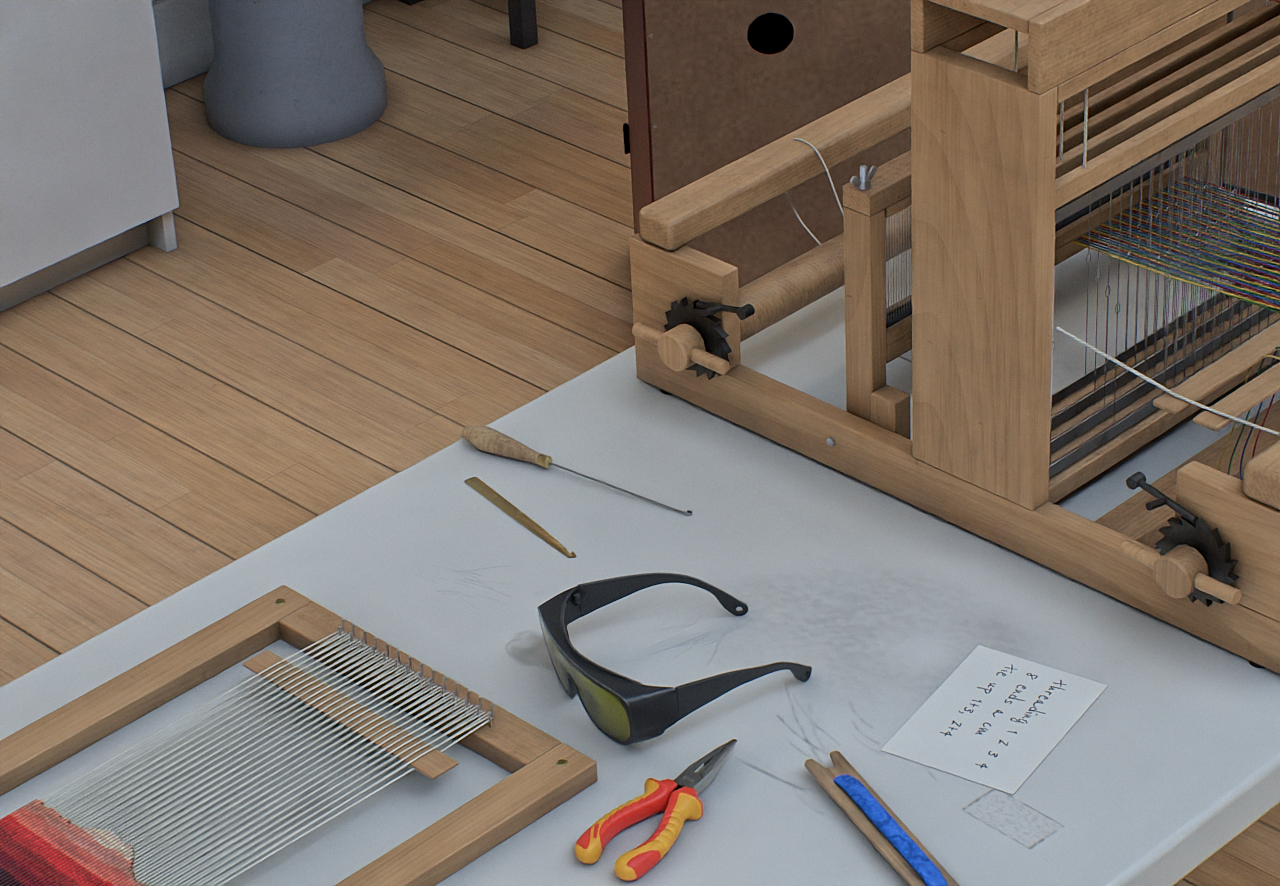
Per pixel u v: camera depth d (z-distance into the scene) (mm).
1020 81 2374
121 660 2509
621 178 4764
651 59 3978
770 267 4140
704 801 2330
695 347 2710
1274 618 2400
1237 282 2598
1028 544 2555
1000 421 2521
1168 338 2776
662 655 2482
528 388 4274
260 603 2533
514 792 2319
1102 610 2506
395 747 2359
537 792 2318
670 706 2357
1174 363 2711
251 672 2488
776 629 2504
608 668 2471
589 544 2615
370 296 4501
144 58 4457
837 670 2456
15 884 2245
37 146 4378
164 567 3957
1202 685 2420
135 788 2372
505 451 2721
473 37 5196
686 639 2499
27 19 4294
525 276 4529
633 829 2307
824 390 2799
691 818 2309
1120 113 2558
